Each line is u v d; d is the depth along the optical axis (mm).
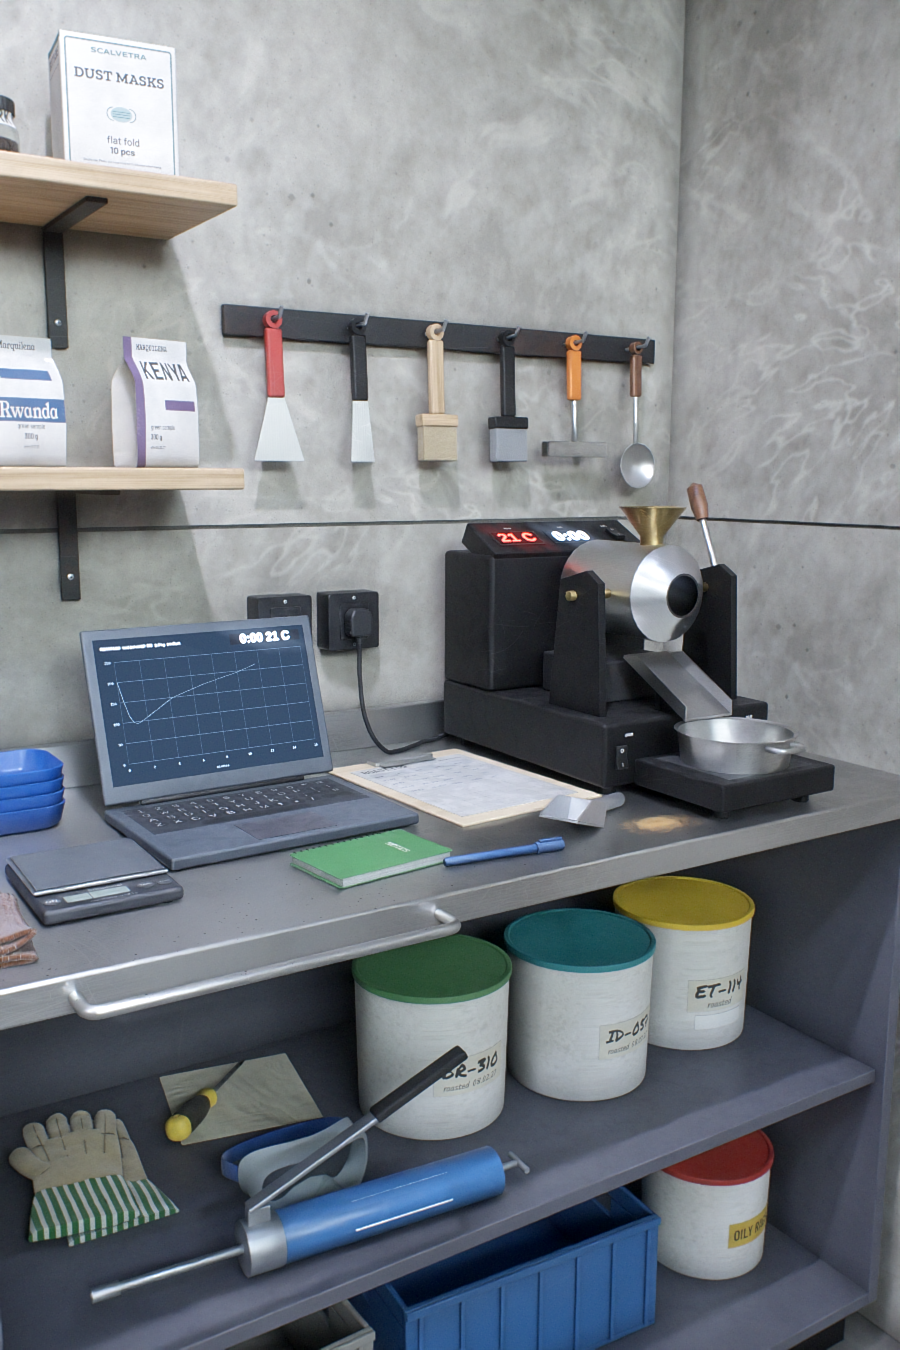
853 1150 1739
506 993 1544
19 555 1503
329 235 1665
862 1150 1725
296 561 1710
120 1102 1594
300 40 1601
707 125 1921
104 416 1534
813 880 1759
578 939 1654
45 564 1522
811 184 1756
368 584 1779
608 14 1861
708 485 1988
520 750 1656
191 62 1528
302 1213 1268
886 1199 1801
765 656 1913
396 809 1411
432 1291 1725
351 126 1658
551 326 1890
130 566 1581
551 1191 1400
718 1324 1671
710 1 1892
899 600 1689
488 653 1704
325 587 1742
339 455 1723
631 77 1902
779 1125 1861
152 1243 1303
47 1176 1386
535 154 1827
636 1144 1499
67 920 1088
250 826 1339
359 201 1681
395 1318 1481
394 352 1746
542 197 1845
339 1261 1274
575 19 1830
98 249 1500
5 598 1501
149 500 1582
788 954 1814
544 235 1857
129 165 1353
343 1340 1405
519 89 1795
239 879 1212
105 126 1335
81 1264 1268
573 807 1415
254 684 1527
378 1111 1298
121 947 1038
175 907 1134
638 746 1528
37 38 1427
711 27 1895
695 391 1995
